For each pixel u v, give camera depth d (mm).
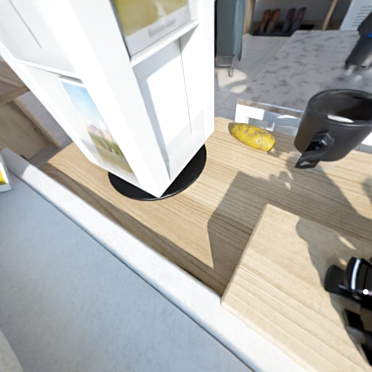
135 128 188
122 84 156
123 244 266
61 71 167
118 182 358
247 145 373
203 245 273
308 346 146
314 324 153
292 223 205
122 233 277
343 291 157
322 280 170
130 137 189
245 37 2894
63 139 1879
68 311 225
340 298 161
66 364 196
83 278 245
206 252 266
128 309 217
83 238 281
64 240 283
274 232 201
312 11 2634
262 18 2963
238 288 175
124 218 319
